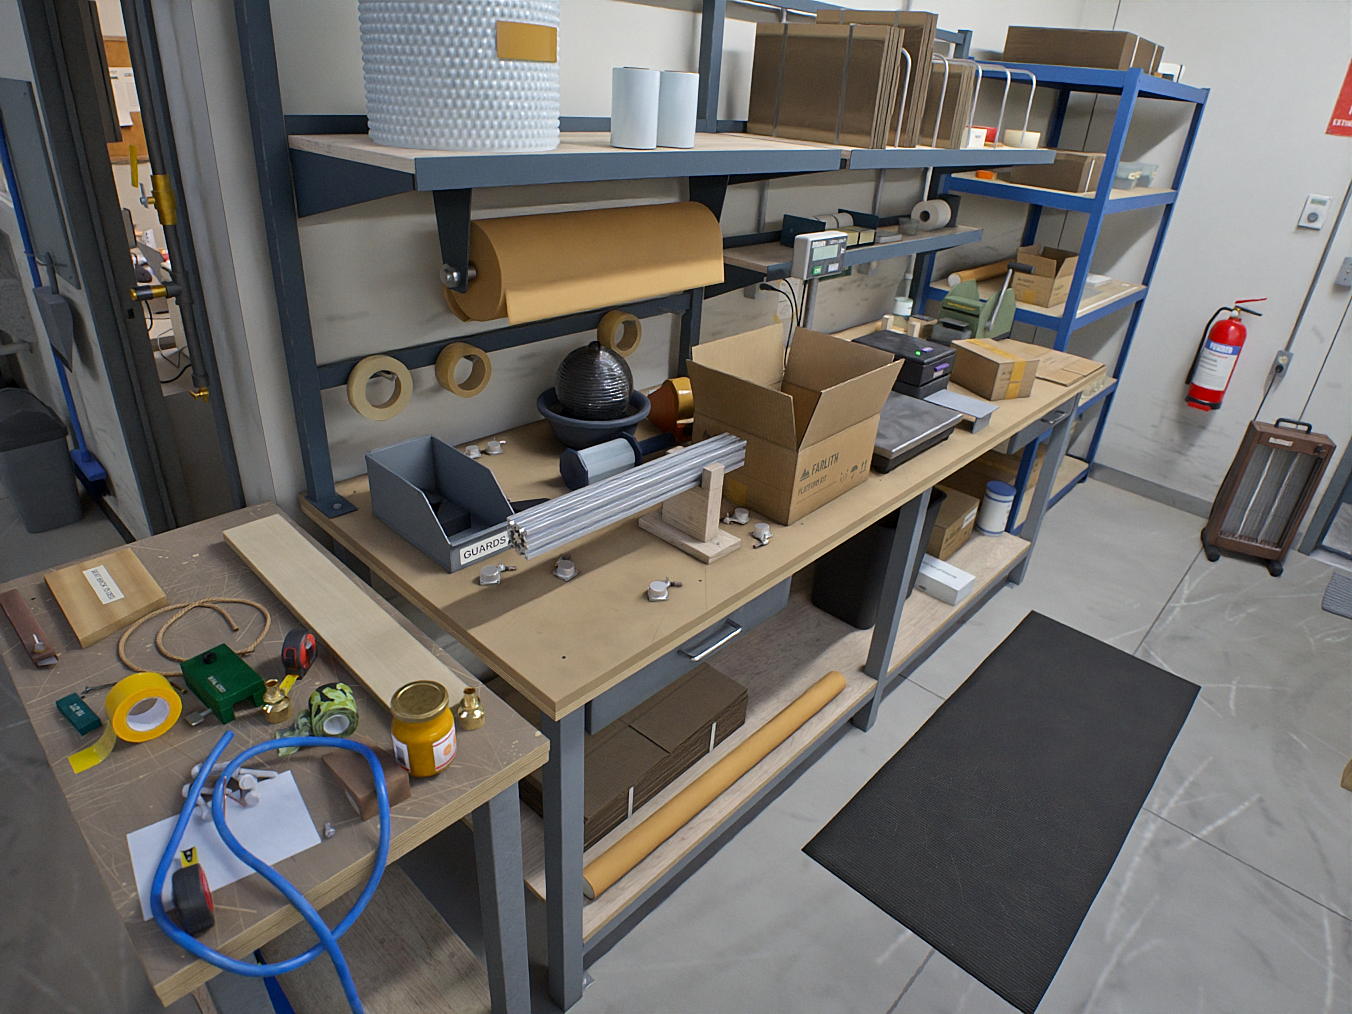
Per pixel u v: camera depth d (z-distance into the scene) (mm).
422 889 1798
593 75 1718
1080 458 4069
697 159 1393
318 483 1514
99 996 1517
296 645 1083
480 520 1507
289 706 1030
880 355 1685
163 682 980
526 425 1928
